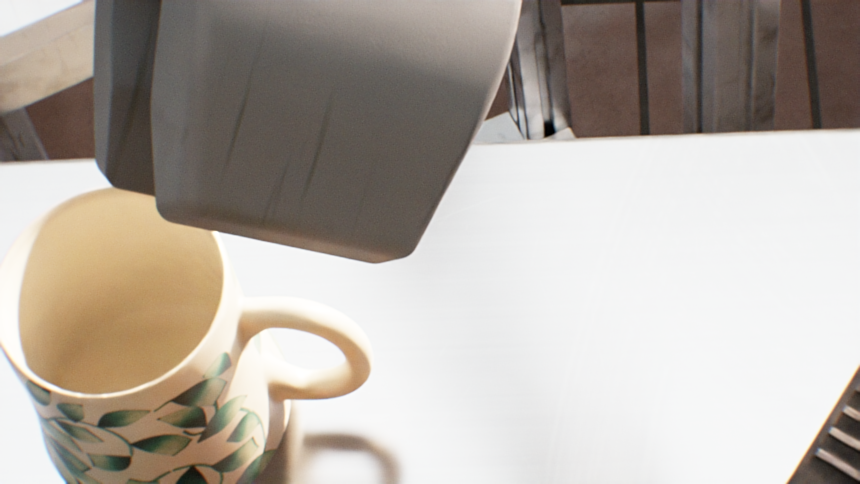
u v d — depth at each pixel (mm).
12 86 907
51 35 888
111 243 758
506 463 774
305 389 763
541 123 1725
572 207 824
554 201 826
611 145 837
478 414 785
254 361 743
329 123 482
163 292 801
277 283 821
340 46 480
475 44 495
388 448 781
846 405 756
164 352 802
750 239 809
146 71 525
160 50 484
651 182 826
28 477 790
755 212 815
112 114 523
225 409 730
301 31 475
